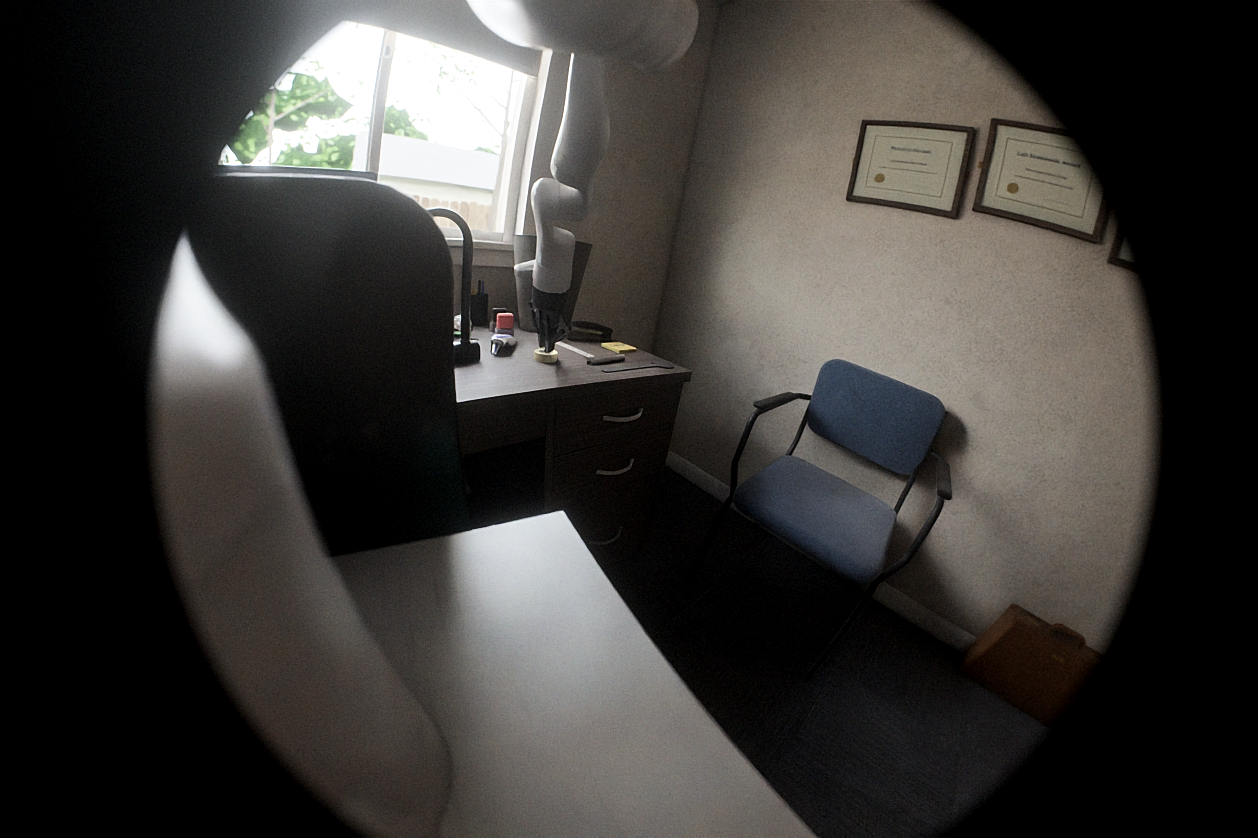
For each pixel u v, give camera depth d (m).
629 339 1.648
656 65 0.231
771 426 1.400
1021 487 0.763
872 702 0.762
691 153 1.370
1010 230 0.662
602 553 1.025
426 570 0.214
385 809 0.058
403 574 0.205
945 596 0.963
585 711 0.155
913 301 0.924
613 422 0.815
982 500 0.857
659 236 1.489
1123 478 0.534
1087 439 0.607
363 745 0.056
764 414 1.414
